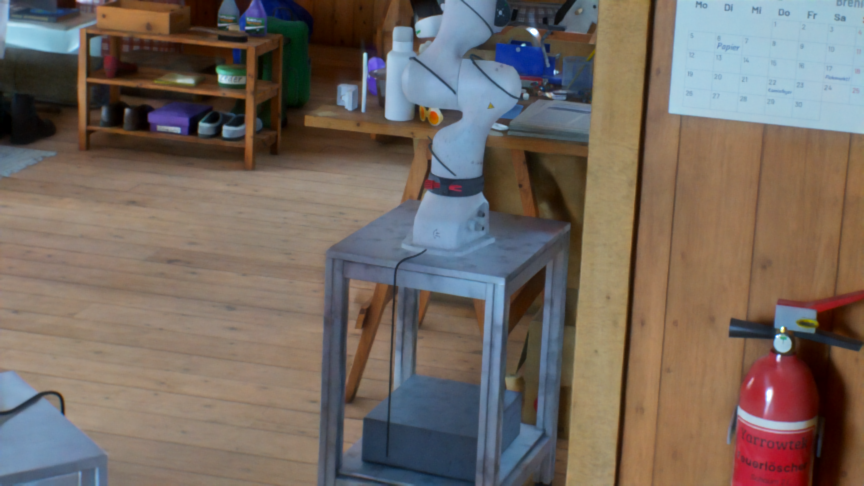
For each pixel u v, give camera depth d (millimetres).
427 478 3824
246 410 4530
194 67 7964
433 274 3663
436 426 3843
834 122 2406
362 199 6550
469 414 3921
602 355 2538
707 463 2554
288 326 5161
